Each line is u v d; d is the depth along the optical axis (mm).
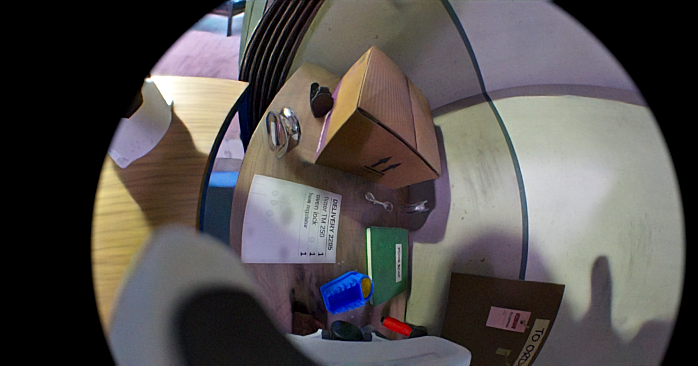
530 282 198
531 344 163
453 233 361
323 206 228
